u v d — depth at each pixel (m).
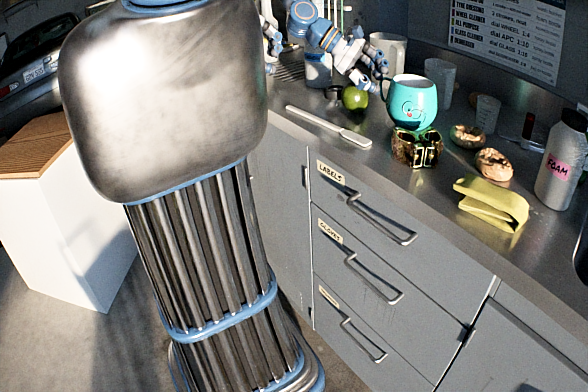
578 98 0.695
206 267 0.648
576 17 0.595
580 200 0.532
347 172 0.729
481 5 0.847
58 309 1.415
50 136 1.234
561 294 0.372
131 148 0.422
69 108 0.363
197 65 0.417
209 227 0.612
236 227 0.650
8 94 2.560
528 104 0.841
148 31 0.356
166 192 0.525
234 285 0.710
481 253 0.480
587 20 0.567
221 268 0.670
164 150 0.453
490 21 0.847
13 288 1.486
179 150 0.467
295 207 0.997
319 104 0.891
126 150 0.419
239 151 0.537
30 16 6.221
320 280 1.040
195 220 0.613
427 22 1.058
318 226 0.924
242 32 0.441
